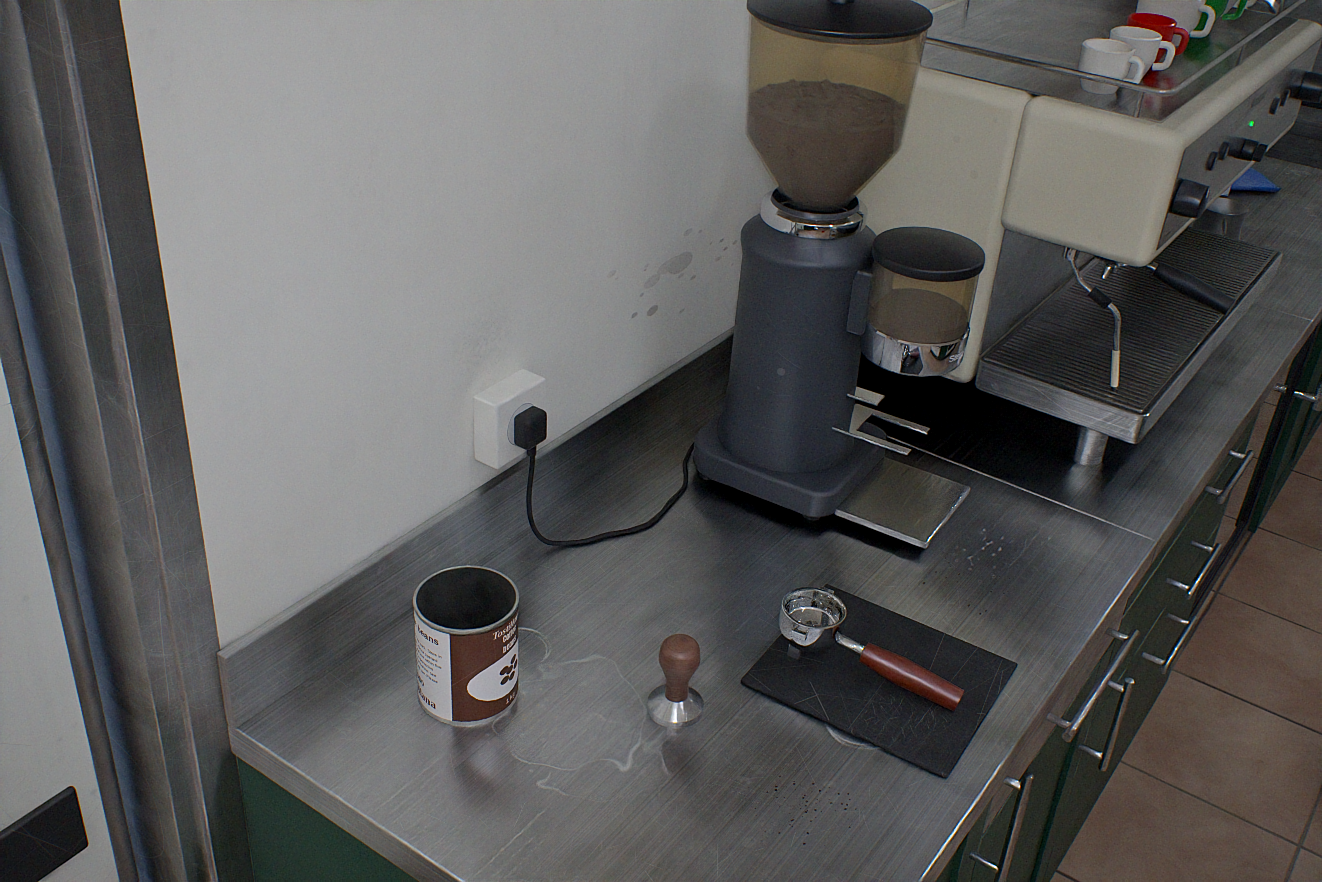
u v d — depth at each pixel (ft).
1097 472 5.849
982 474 5.783
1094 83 5.312
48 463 3.659
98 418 3.491
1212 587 9.477
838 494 5.337
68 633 3.896
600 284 5.230
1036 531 5.438
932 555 5.256
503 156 4.475
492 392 4.822
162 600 3.894
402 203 4.154
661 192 5.362
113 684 4.124
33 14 2.971
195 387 3.732
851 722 4.405
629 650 4.673
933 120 5.507
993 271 5.664
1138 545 5.397
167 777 4.177
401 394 4.471
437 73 4.083
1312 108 10.627
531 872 3.838
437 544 4.793
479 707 4.289
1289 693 9.156
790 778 4.204
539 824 3.989
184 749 4.193
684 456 5.764
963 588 5.087
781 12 4.587
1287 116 6.564
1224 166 5.744
